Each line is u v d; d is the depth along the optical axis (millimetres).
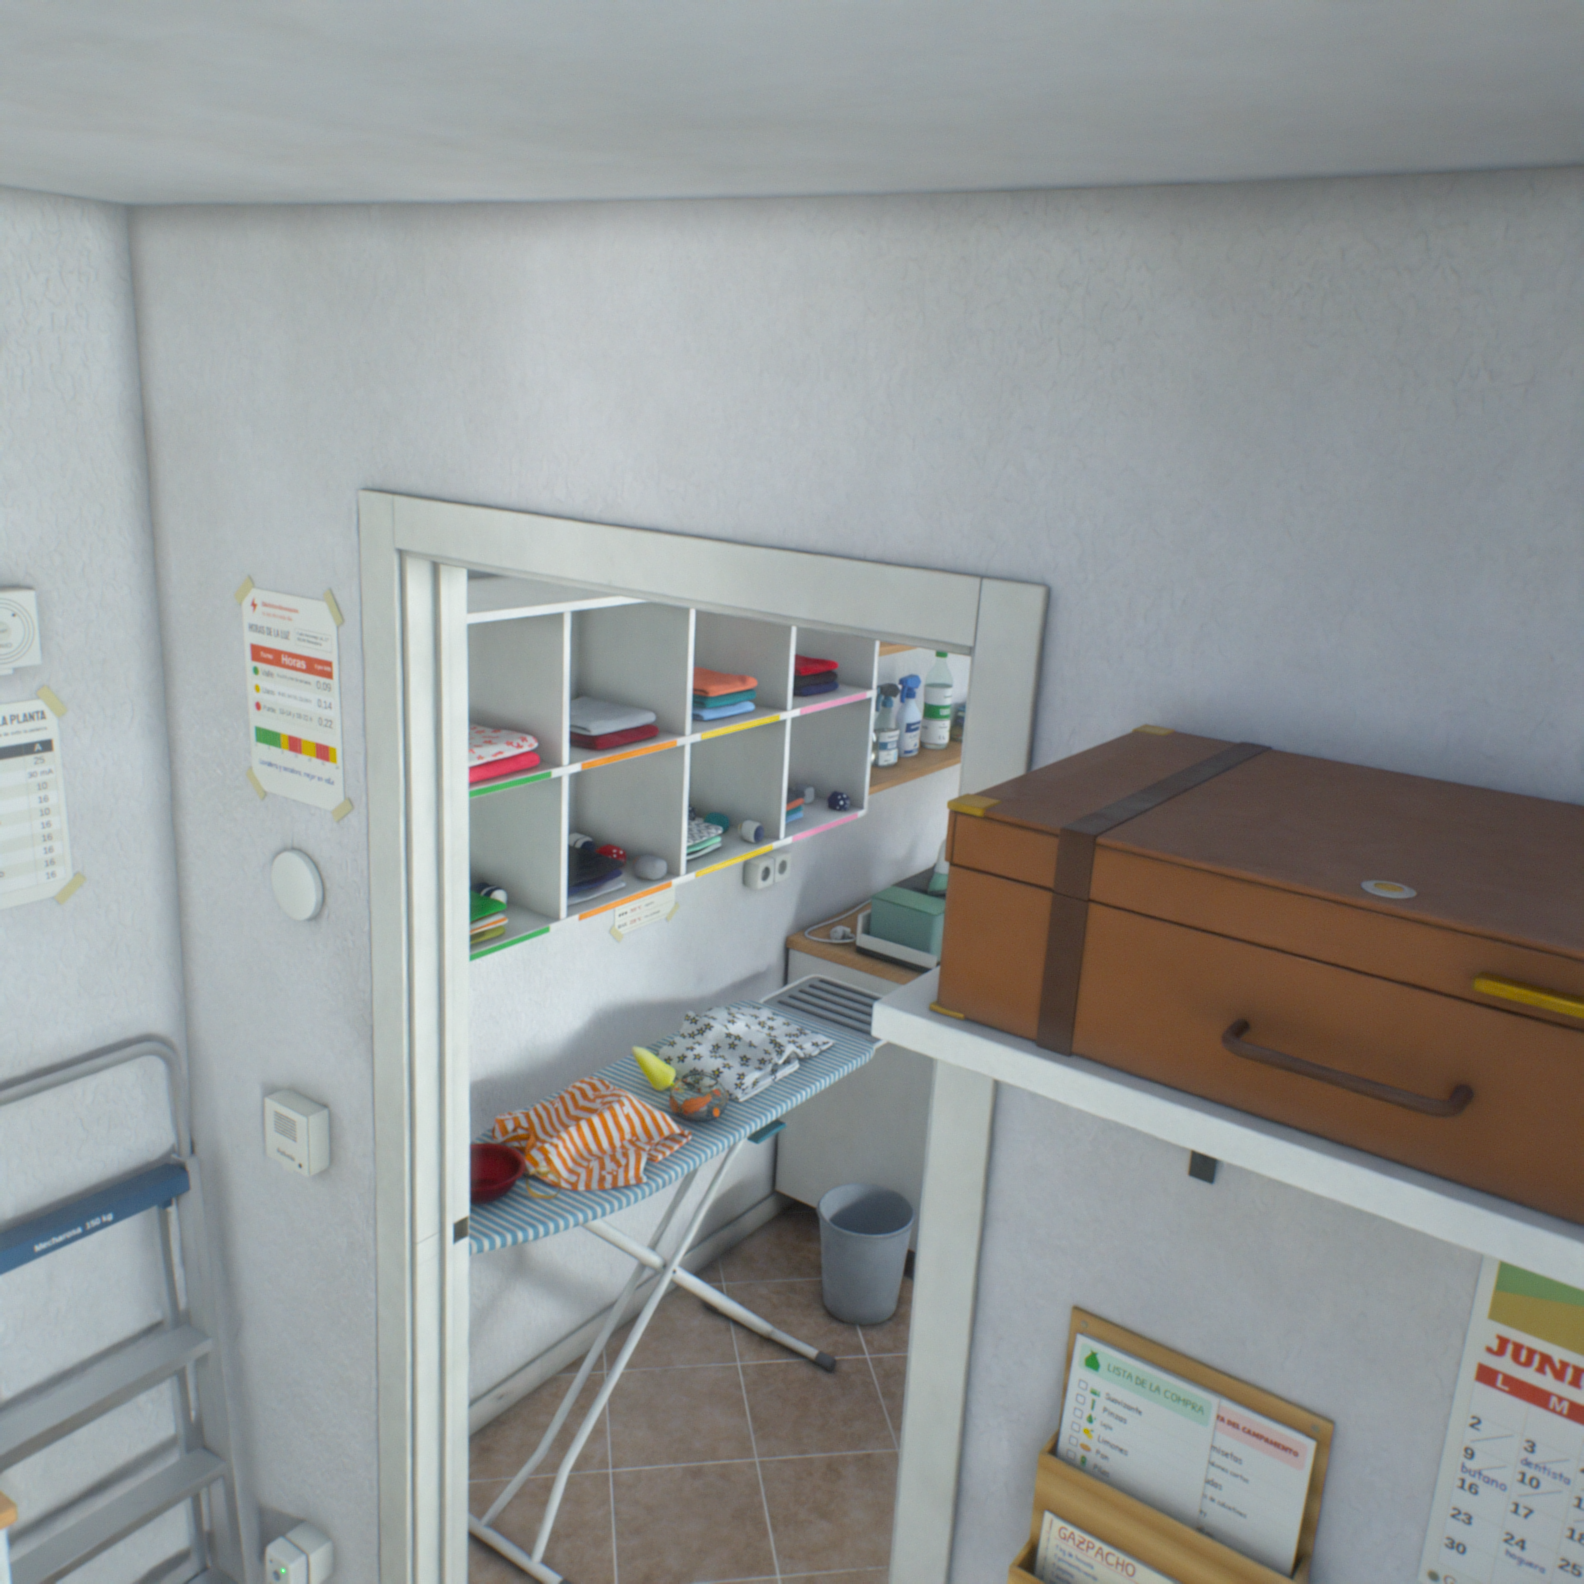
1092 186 1260
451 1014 2109
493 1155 2731
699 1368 3489
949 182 1279
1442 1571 1333
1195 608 1289
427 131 1183
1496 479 1134
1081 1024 1000
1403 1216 879
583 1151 2802
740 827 3206
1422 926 856
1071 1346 1513
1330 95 855
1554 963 819
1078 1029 1002
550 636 2555
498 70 916
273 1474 2538
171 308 2068
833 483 1484
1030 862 999
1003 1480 1607
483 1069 3037
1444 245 1126
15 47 970
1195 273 1235
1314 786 1128
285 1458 2505
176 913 2373
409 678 1932
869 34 761
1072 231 1290
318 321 1895
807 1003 3597
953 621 1420
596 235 1601
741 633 3178
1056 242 1300
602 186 1455
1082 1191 1475
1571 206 1075
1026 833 996
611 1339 3574
